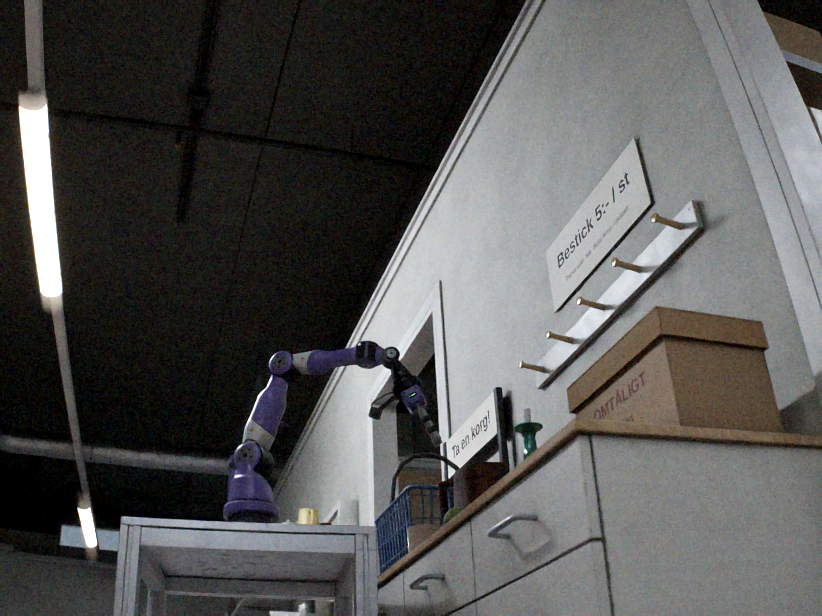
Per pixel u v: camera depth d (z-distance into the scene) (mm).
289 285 5650
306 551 1477
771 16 1945
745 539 1038
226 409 7437
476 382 2729
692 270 1633
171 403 7295
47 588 8856
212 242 5173
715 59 1596
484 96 2948
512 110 2704
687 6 1731
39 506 9000
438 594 1458
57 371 6684
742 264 1478
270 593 1839
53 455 6817
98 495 9633
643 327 1234
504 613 1180
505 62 2778
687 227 1640
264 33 3726
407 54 3884
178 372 6756
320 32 3740
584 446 1038
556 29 2423
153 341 6277
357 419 4308
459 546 1390
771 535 1054
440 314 3146
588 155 2139
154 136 4294
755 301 1430
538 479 1136
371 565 1481
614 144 2008
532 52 2589
